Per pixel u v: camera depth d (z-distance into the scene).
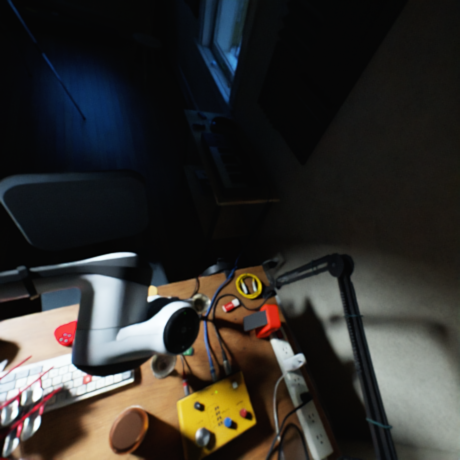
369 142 0.913
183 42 2.951
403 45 0.799
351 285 0.534
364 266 0.983
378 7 0.829
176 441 0.659
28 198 0.804
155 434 0.656
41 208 0.845
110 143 2.287
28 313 1.355
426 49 0.747
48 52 2.827
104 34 3.242
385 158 0.866
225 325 0.857
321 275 1.209
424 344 0.831
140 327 0.373
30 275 0.329
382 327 0.952
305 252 1.299
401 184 0.827
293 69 1.200
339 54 0.959
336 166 1.054
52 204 0.850
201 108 2.651
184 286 0.897
